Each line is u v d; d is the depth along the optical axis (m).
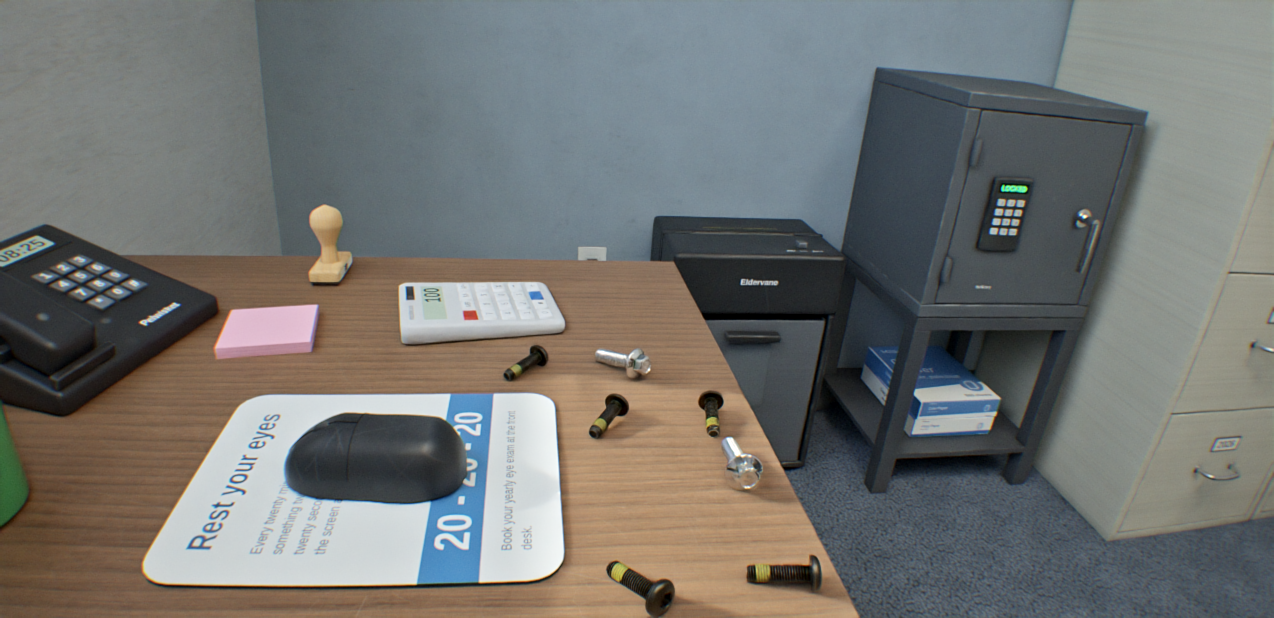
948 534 1.510
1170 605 1.318
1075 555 1.457
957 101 1.297
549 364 0.593
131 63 0.936
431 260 0.794
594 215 1.682
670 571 0.388
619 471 0.467
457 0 1.448
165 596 0.340
